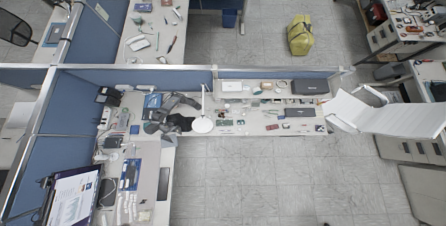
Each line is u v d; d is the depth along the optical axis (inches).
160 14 71.48
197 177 77.49
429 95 62.99
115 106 56.96
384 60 94.83
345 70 44.56
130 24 69.23
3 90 88.04
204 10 105.28
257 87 46.37
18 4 107.02
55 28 66.32
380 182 79.43
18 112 55.13
